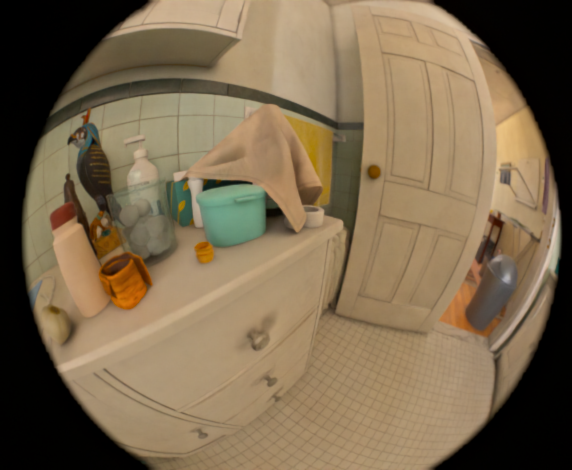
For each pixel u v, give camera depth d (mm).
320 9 344
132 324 81
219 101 356
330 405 497
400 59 335
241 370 220
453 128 373
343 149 910
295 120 501
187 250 197
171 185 256
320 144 647
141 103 195
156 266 158
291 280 250
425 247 635
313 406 501
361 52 397
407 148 530
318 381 630
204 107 333
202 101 320
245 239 220
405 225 661
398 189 616
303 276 277
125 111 170
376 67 413
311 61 536
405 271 726
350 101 754
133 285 99
